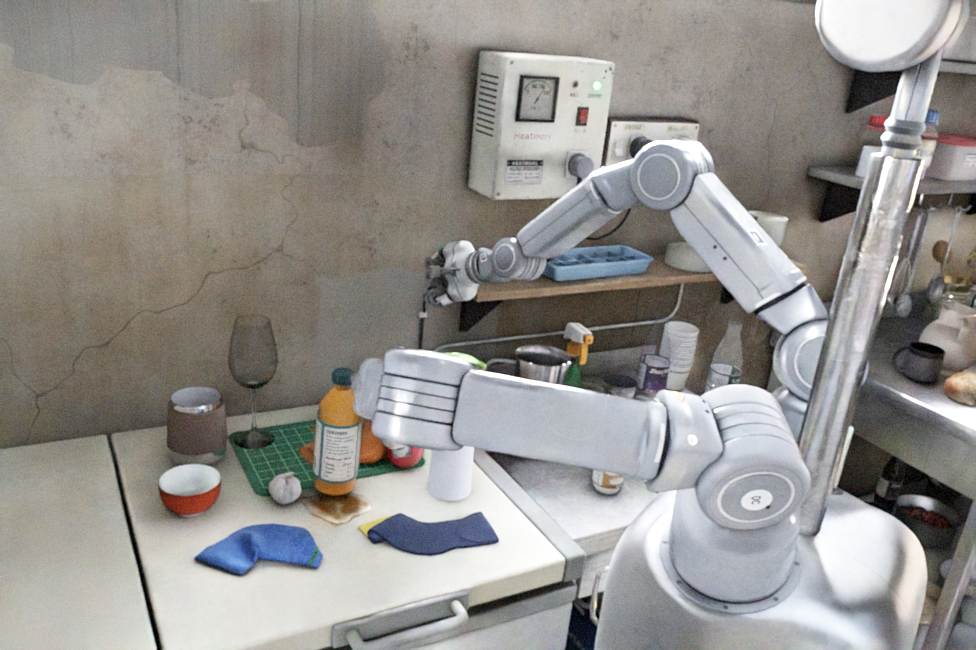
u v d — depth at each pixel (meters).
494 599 1.214
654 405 0.828
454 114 1.657
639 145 1.798
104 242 1.435
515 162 1.628
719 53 1.913
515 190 1.651
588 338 1.687
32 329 1.430
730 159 2.046
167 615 1.067
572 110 1.647
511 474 1.590
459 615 1.138
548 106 1.618
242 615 1.080
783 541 0.871
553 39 1.701
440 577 1.188
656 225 2.009
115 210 1.425
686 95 1.912
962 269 2.688
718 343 2.265
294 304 1.641
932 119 2.073
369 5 1.502
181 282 1.521
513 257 1.375
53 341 1.453
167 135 1.421
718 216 1.155
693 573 0.922
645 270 1.860
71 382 1.493
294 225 1.583
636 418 0.822
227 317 1.586
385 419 0.818
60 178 1.367
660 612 0.968
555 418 0.819
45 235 1.387
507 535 1.297
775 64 2.005
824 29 0.799
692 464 0.820
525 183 1.656
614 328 2.065
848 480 2.817
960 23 0.842
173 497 1.223
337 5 1.474
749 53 1.955
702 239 1.175
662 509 1.065
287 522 1.276
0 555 1.145
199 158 1.459
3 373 1.433
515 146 1.616
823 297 2.406
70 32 1.299
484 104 1.627
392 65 1.562
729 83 1.959
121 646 1.011
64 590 1.093
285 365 1.679
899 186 0.867
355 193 1.618
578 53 1.740
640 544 1.009
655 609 0.973
